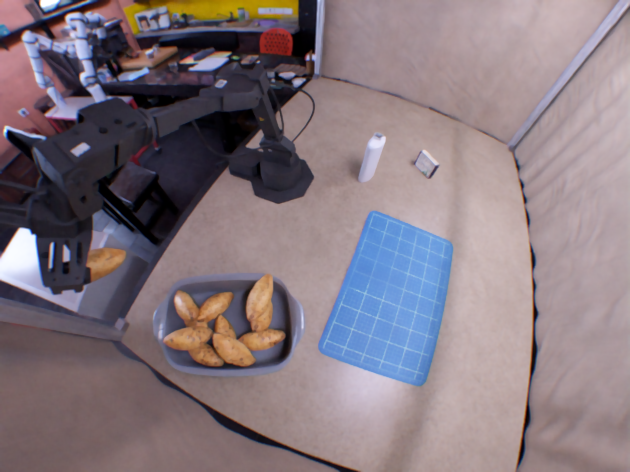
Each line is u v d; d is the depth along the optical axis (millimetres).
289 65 1539
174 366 423
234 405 455
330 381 495
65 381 226
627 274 314
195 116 274
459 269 640
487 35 658
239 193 742
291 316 499
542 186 708
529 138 838
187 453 263
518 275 632
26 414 144
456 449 400
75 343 355
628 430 210
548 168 679
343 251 658
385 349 530
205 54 1648
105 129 166
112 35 1593
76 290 187
